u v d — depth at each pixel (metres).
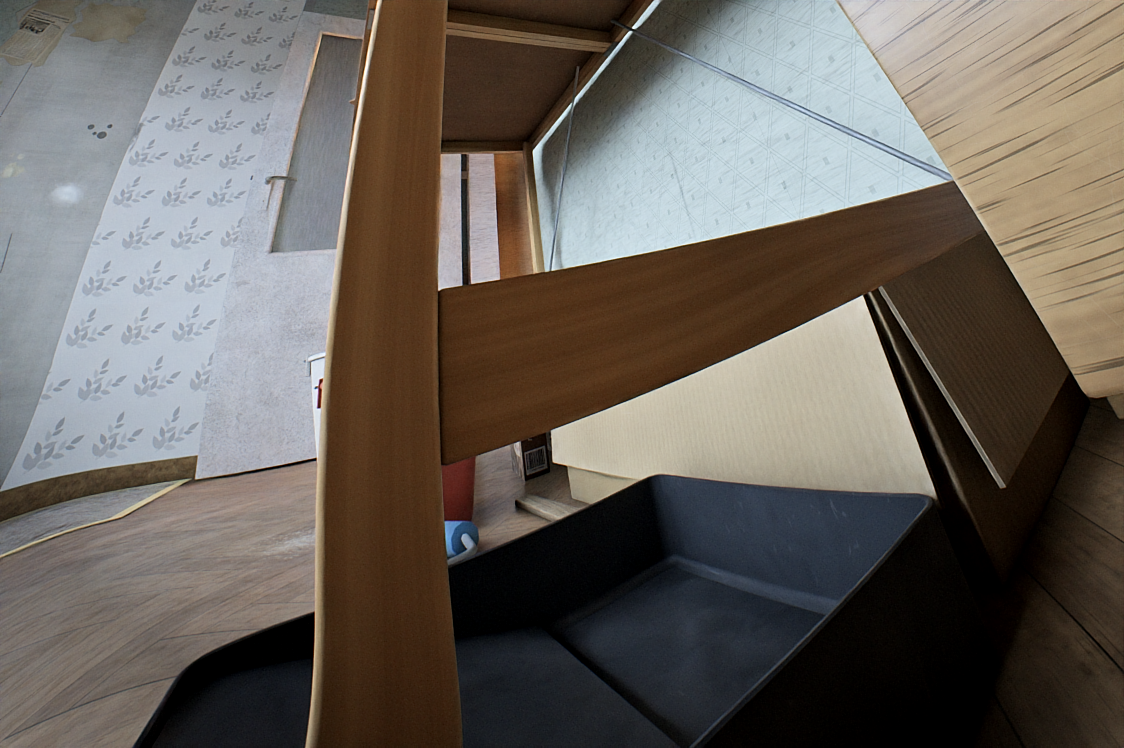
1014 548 0.179
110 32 1.798
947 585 0.142
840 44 0.605
